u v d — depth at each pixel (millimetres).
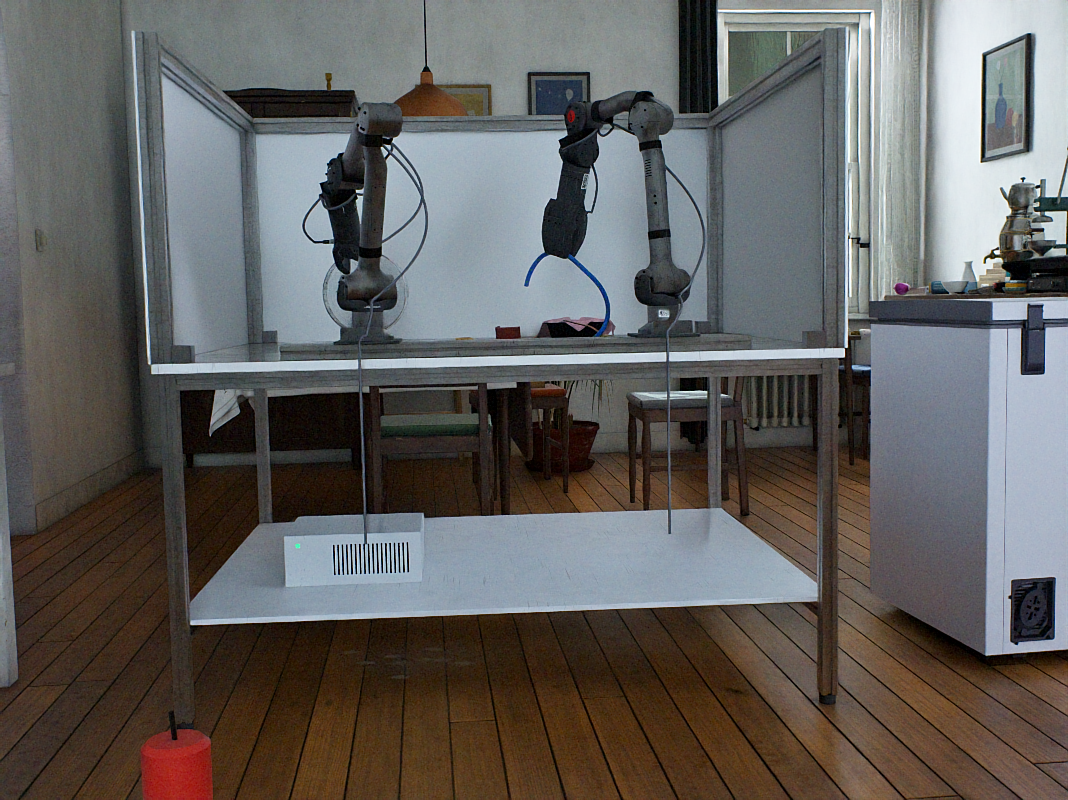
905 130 6472
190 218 2717
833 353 2423
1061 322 2670
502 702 2552
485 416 3784
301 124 3396
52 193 4891
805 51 2529
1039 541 2688
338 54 6253
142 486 5699
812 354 2420
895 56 6429
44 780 2183
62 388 4950
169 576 2379
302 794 2097
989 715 2414
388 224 3468
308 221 3451
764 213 3022
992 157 5683
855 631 3029
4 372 2672
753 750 2256
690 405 4568
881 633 3006
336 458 6428
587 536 3184
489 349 2391
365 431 4241
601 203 3506
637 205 3514
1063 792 2040
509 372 2398
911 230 6641
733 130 3330
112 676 2787
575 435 5834
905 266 6655
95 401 5441
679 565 2821
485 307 3509
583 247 3513
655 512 3514
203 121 2888
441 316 3502
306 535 2684
